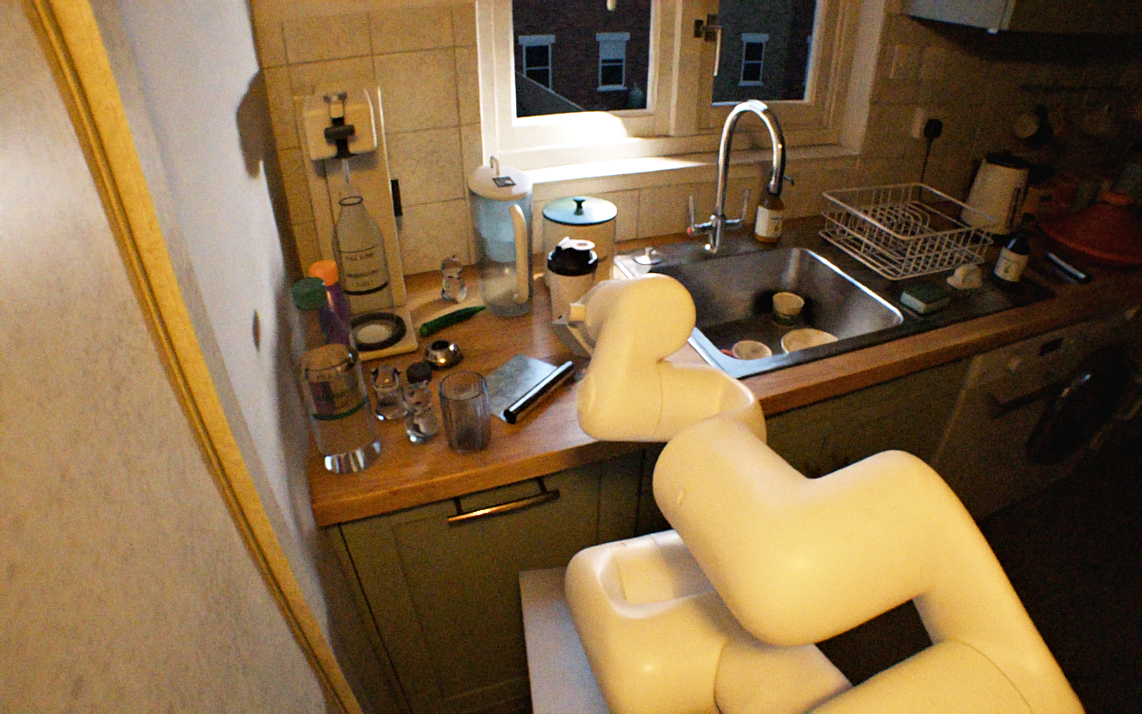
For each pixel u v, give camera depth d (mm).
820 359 1061
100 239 284
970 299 1261
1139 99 1866
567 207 1215
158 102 403
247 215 707
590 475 986
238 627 379
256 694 376
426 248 1301
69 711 187
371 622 1001
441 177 1231
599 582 501
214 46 616
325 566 778
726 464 372
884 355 1072
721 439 399
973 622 292
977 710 259
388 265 1123
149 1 404
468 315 1161
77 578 208
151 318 343
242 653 372
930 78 1498
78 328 248
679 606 456
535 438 897
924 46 1450
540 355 1071
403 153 1178
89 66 274
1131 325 1547
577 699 725
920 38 1433
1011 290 1302
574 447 883
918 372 1190
